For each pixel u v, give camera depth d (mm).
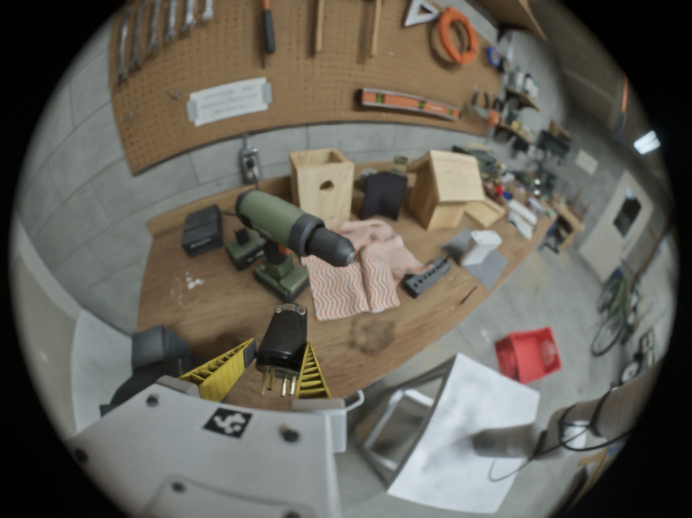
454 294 466
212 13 158
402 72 537
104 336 504
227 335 361
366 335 389
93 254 389
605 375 674
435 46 467
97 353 403
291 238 258
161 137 370
